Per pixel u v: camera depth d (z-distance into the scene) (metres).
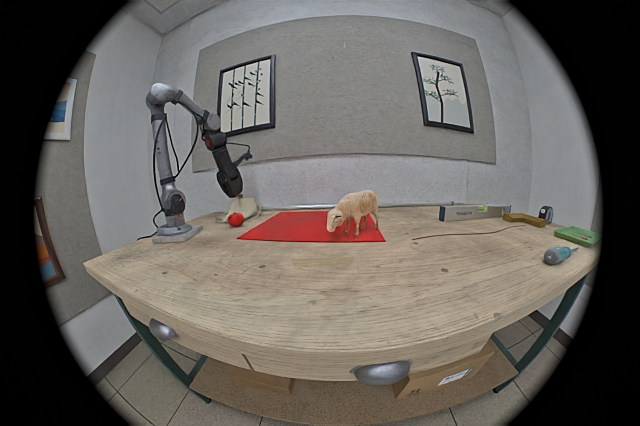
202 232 0.468
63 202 0.265
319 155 0.758
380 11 0.519
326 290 0.204
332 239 0.375
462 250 0.254
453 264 0.216
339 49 0.609
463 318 0.114
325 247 0.342
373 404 0.340
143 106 0.697
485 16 0.372
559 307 0.164
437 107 0.624
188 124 0.764
